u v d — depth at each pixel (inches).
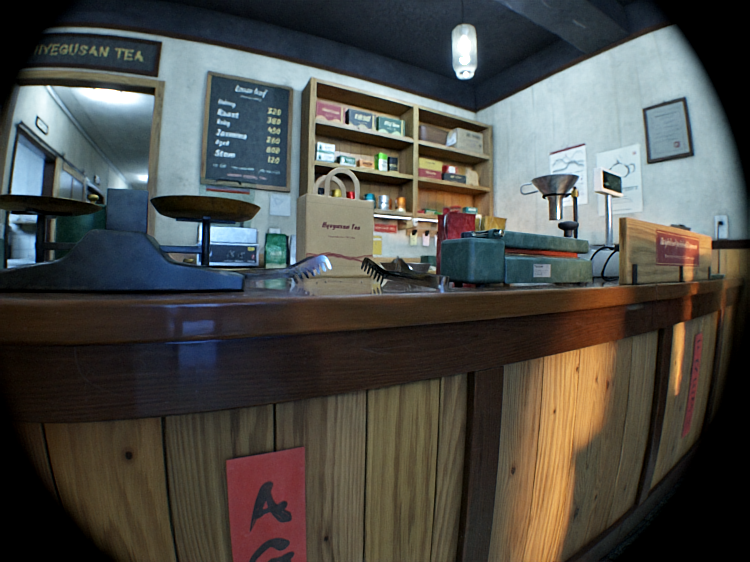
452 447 21.56
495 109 122.61
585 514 29.58
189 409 14.07
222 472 15.43
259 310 14.76
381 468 19.23
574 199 38.37
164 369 13.67
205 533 14.94
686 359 40.55
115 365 12.84
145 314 12.79
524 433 24.76
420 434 20.44
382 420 19.26
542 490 26.07
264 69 95.73
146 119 157.73
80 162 167.49
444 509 21.35
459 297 19.75
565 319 25.47
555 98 100.04
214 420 15.35
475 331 21.24
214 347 14.58
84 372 12.30
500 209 120.62
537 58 105.08
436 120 117.95
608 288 27.23
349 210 39.00
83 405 12.23
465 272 24.62
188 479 14.74
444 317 19.25
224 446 15.52
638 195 78.86
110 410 12.68
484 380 21.71
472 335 21.13
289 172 98.23
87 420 12.27
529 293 22.50
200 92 88.13
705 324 44.58
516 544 24.88
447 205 124.38
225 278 17.18
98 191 203.29
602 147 87.27
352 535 18.35
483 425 21.72
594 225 89.77
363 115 103.72
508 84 116.58
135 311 12.63
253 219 94.57
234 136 91.81
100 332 12.06
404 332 18.90
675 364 38.46
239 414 15.86
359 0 86.69
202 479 15.02
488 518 22.16
